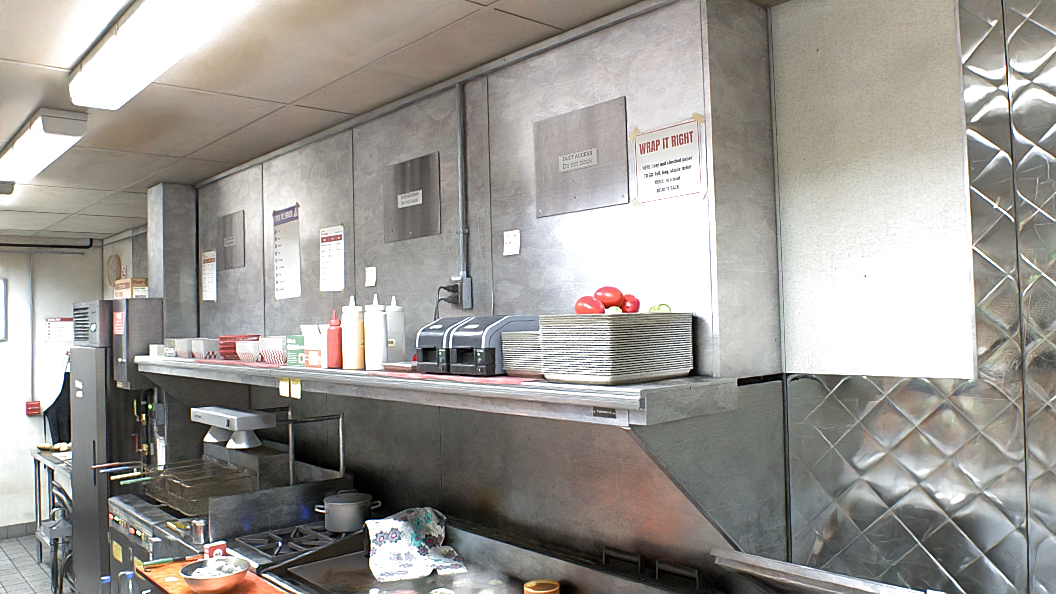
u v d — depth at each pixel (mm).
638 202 2171
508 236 2579
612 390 1748
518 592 2670
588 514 2717
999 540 1759
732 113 2061
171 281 4607
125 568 4037
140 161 4024
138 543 3856
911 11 1908
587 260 2317
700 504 1895
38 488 6135
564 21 2286
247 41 2363
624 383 1847
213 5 1841
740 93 2091
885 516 1956
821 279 2088
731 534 1980
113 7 2067
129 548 3962
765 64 2183
